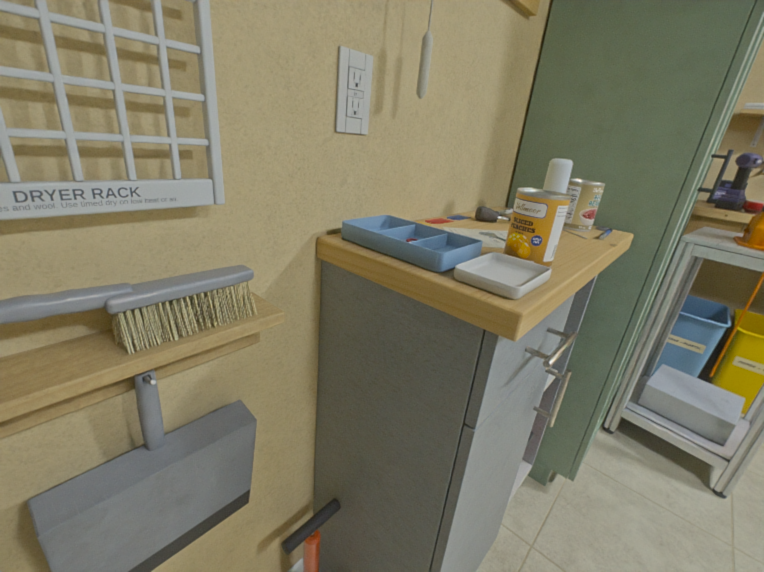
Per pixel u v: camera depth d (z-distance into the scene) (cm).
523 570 101.2
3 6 27.6
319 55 51.4
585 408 111.7
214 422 52.5
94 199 35.0
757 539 116.4
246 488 61.8
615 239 81.6
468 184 93.5
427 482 58.6
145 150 39.7
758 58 175.4
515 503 120.0
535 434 116.8
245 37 43.5
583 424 113.3
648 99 85.8
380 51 59.1
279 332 62.2
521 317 40.7
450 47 71.5
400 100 66.0
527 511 117.8
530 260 54.6
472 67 78.9
